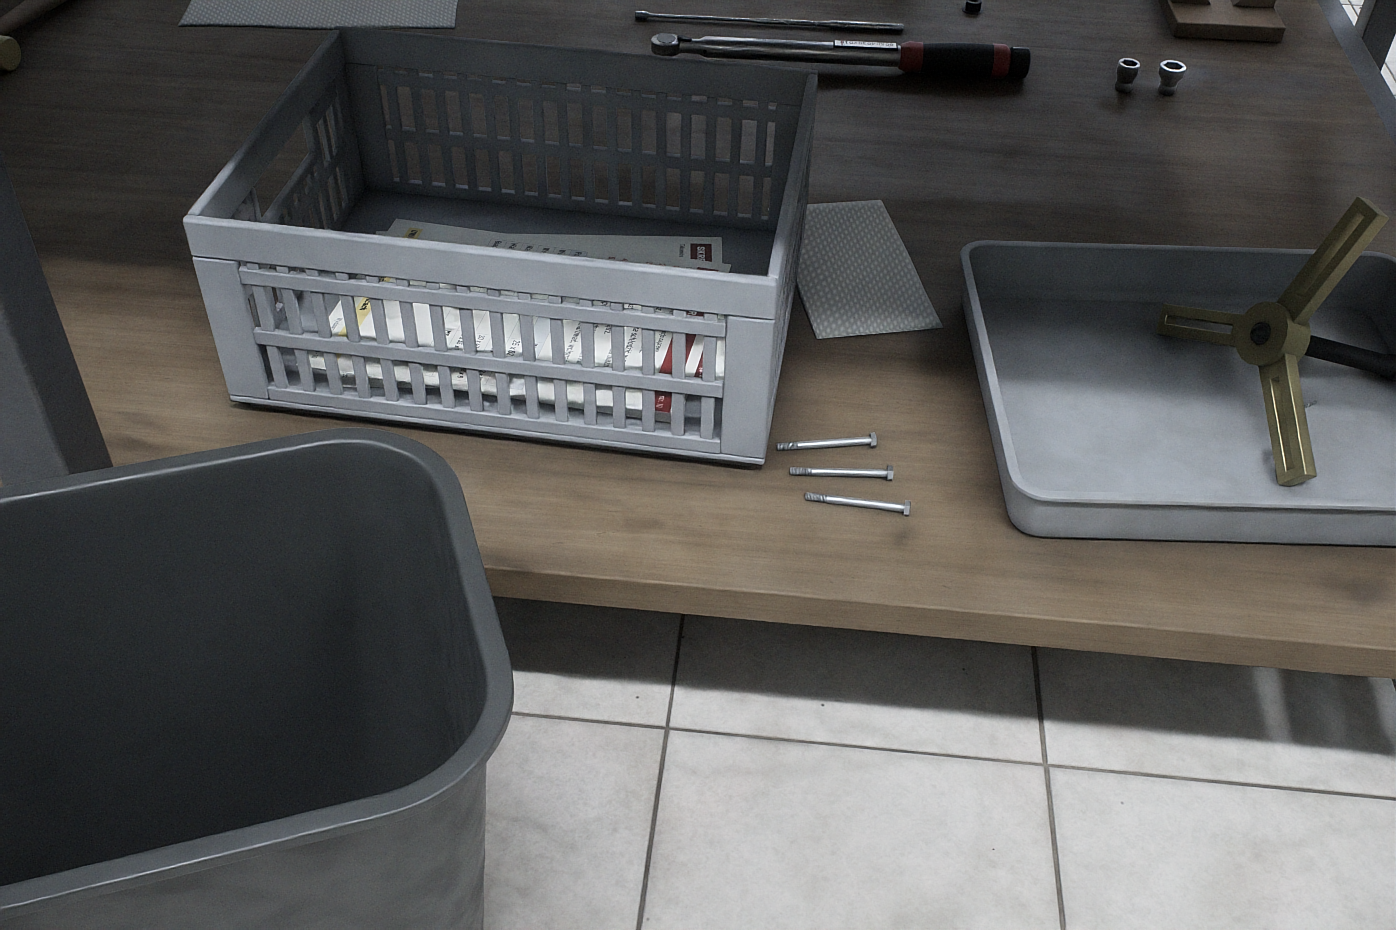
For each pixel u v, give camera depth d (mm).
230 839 584
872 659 1153
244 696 867
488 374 1040
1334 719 1119
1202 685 1142
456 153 1315
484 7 1553
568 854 1011
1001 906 988
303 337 967
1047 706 1122
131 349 1082
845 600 908
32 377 834
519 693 1118
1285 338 994
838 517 963
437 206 1212
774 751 1082
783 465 1002
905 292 1162
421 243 899
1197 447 1022
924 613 908
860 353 1102
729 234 1190
